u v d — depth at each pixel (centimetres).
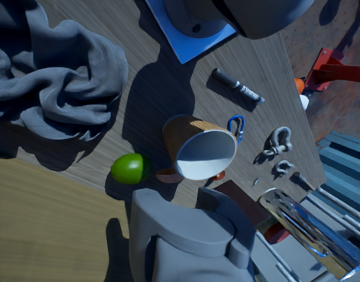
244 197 44.2
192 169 30.4
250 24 17.9
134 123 31.7
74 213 27.6
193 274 9.7
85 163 32.4
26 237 20.4
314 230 47.1
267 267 148.3
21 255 18.8
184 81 30.8
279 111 42.8
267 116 42.3
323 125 193.9
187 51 27.6
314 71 147.1
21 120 22.5
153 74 28.5
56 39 18.8
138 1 23.2
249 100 37.9
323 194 76.4
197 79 31.5
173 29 25.4
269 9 15.9
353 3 128.0
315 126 189.9
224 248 11.3
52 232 22.9
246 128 41.9
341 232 125.5
